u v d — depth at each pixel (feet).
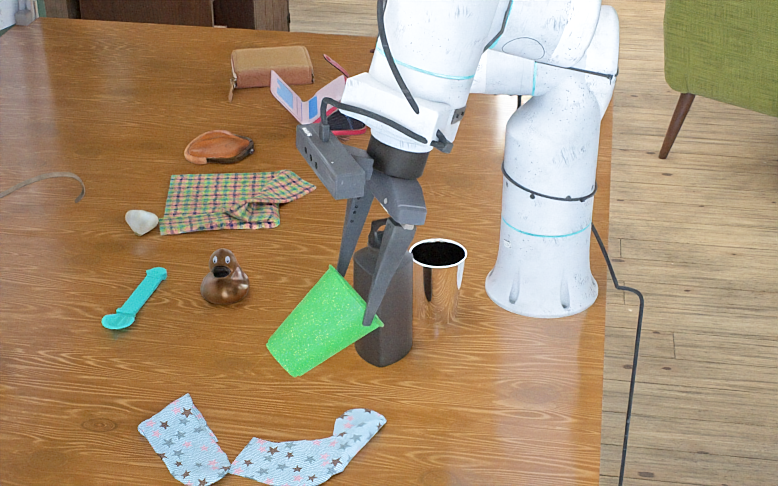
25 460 4.787
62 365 5.334
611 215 12.565
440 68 3.768
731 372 10.214
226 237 6.306
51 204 6.614
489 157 7.121
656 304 11.114
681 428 9.573
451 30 3.719
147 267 6.047
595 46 5.090
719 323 10.848
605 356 10.410
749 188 13.092
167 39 8.775
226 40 8.759
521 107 5.480
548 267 5.592
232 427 4.967
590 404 5.102
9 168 6.989
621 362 10.335
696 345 10.553
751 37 12.430
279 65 8.003
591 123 5.296
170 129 7.448
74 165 7.022
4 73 8.220
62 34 8.861
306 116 7.423
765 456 9.283
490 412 5.054
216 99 7.844
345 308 4.125
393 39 3.785
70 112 7.666
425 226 6.410
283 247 6.219
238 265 5.852
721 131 14.342
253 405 5.092
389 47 3.708
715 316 10.945
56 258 6.121
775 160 13.680
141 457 4.804
